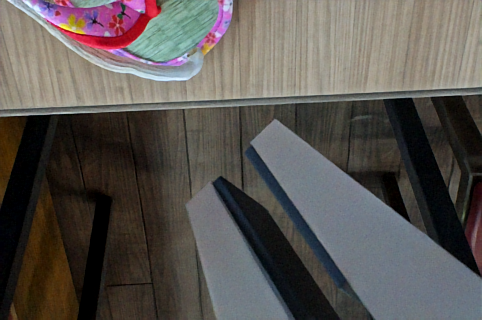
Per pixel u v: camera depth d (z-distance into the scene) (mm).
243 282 105
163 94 439
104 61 373
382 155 1403
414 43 425
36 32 410
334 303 1676
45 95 436
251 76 434
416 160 880
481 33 423
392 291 89
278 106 1319
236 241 110
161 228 1500
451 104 984
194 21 393
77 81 431
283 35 417
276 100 446
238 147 1374
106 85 434
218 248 112
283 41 420
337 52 426
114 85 434
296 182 109
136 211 1467
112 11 354
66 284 1425
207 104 445
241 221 113
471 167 884
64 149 1359
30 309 1172
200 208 119
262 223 118
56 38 412
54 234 1346
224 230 113
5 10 400
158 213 1473
